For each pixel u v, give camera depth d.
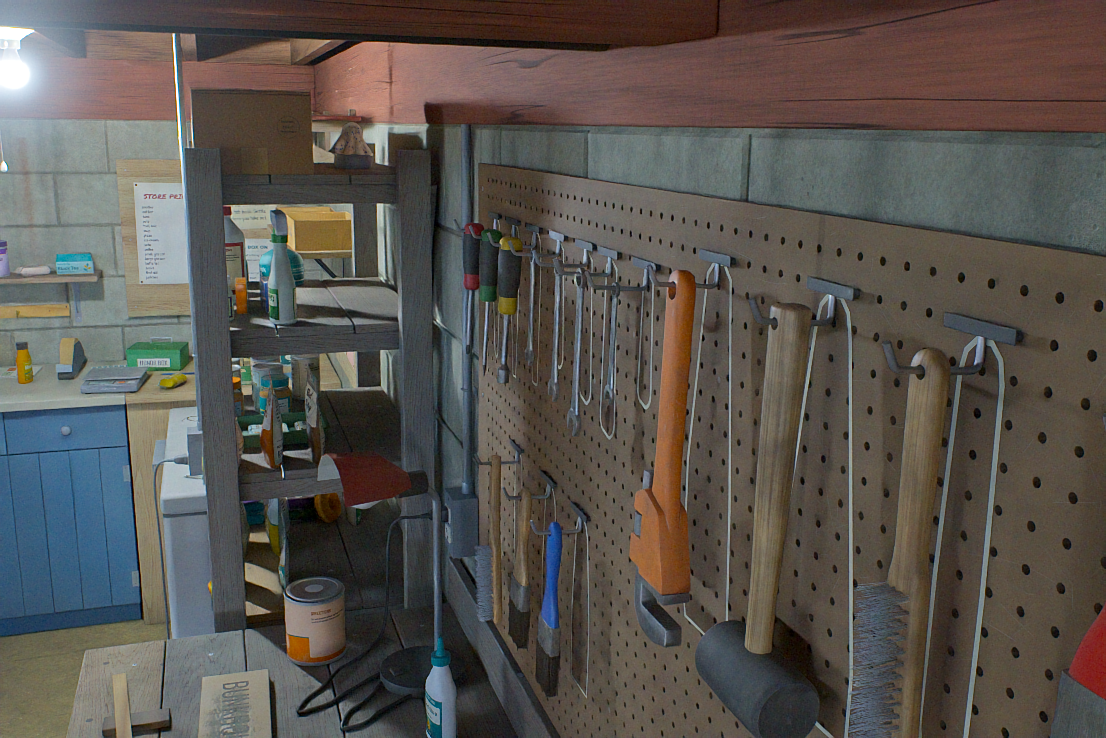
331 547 2.528
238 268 2.318
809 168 0.806
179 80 2.521
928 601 0.605
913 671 0.613
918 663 0.613
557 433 1.361
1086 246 0.555
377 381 2.831
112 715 1.693
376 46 2.710
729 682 0.767
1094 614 0.531
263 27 0.911
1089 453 0.528
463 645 1.939
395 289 2.662
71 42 3.537
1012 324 0.574
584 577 1.291
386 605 1.954
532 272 1.297
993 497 0.596
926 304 0.642
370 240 2.742
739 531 0.894
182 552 2.880
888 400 0.684
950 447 0.628
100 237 4.083
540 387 1.421
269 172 1.999
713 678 0.789
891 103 0.703
